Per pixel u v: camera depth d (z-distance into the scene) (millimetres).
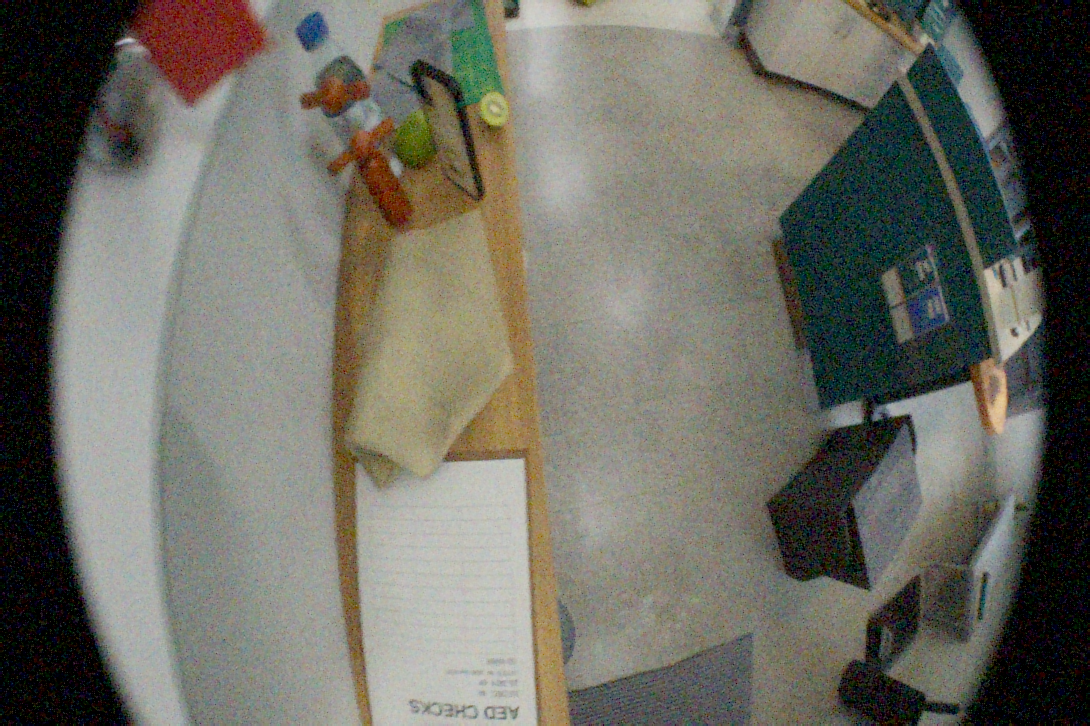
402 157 381
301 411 297
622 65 1626
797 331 1297
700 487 1204
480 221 398
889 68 1235
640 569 1147
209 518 160
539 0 1757
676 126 1540
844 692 949
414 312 363
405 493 334
